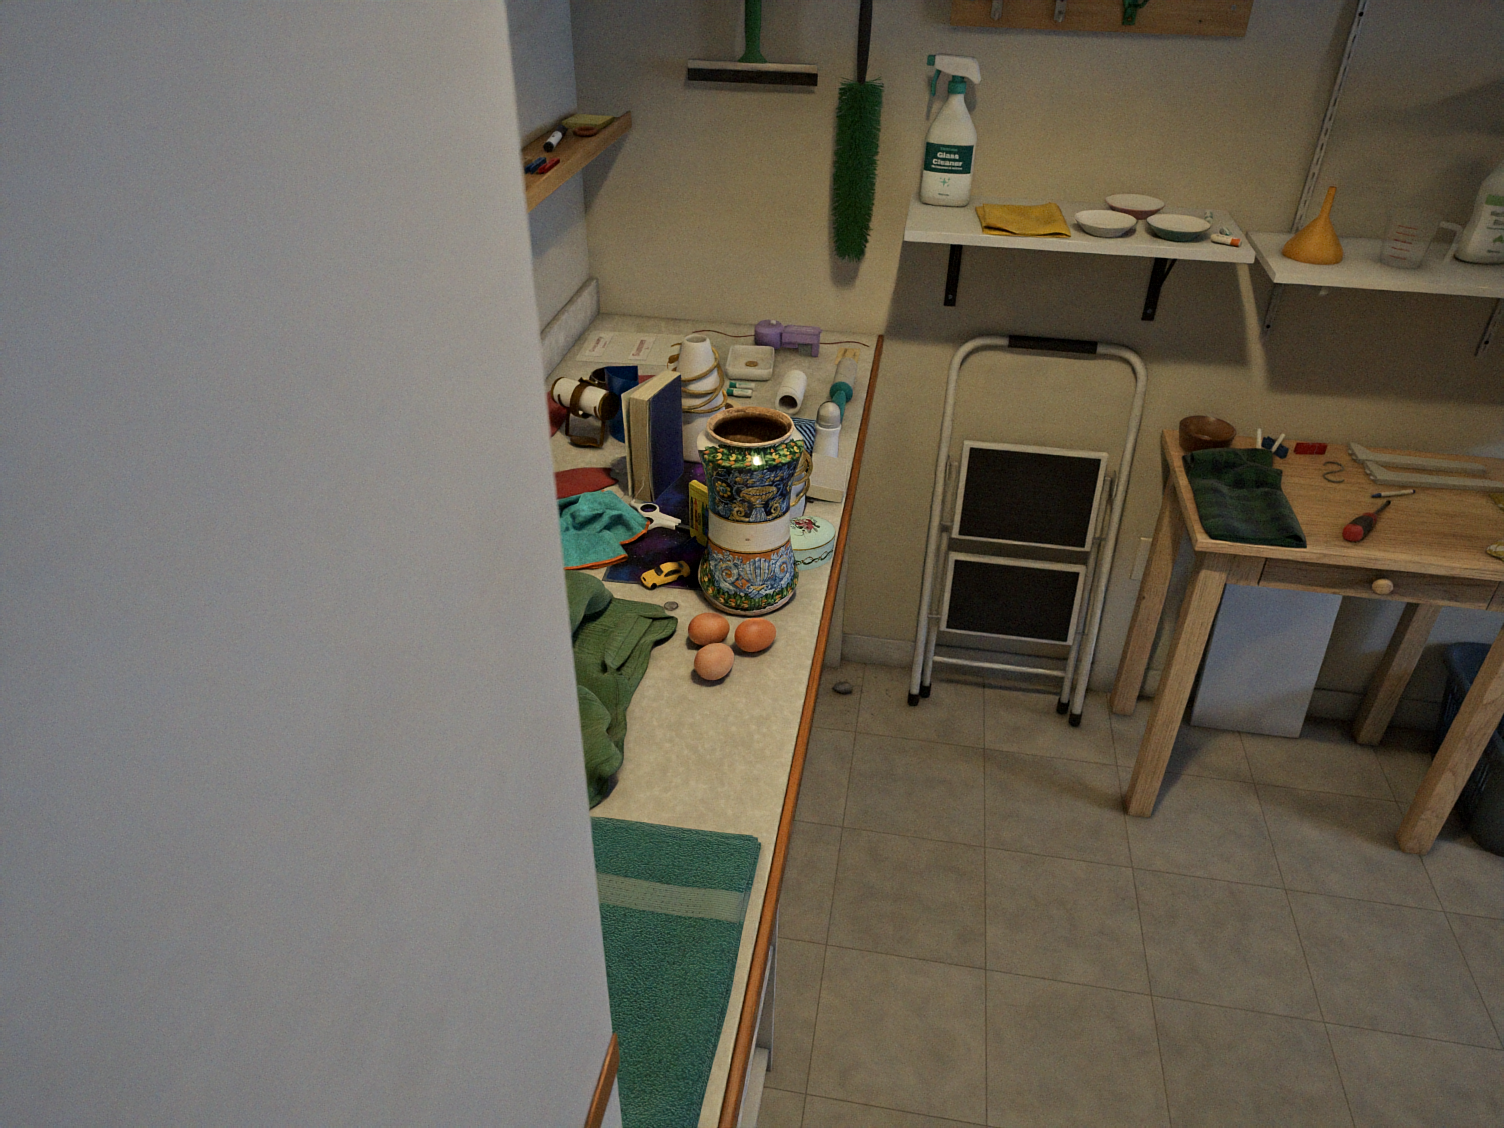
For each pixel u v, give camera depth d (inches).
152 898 8.30
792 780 47.48
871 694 106.10
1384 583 75.83
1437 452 88.01
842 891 86.19
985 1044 75.37
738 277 90.08
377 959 12.32
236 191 8.38
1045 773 97.39
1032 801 94.53
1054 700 105.69
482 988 15.91
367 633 11.25
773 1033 71.79
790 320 91.39
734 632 56.27
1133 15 73.90
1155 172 79.98
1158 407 90.01
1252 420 89.22
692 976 38.25
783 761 48.45
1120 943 82.43
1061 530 94.20
